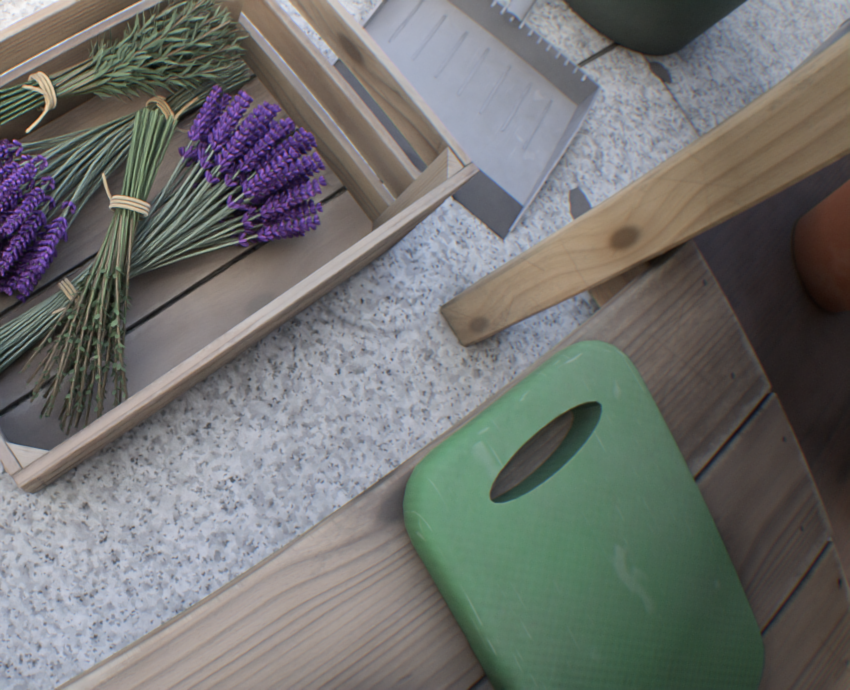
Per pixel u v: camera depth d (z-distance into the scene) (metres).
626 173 0.719
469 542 0.341
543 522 0.345
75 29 0.568
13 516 0.618
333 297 0.671
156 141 0.587
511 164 0.706
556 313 0.678
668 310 0.404
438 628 0.359
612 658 0.329
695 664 0.329
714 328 0.404
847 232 0.446
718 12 0.646
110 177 0.676
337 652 0.355
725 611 0.336
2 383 0.631
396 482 0.375
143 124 0.571
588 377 0.363
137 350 0.642
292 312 0.577
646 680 0.327
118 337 0.560
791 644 0.358
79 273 0.655
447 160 0.520
